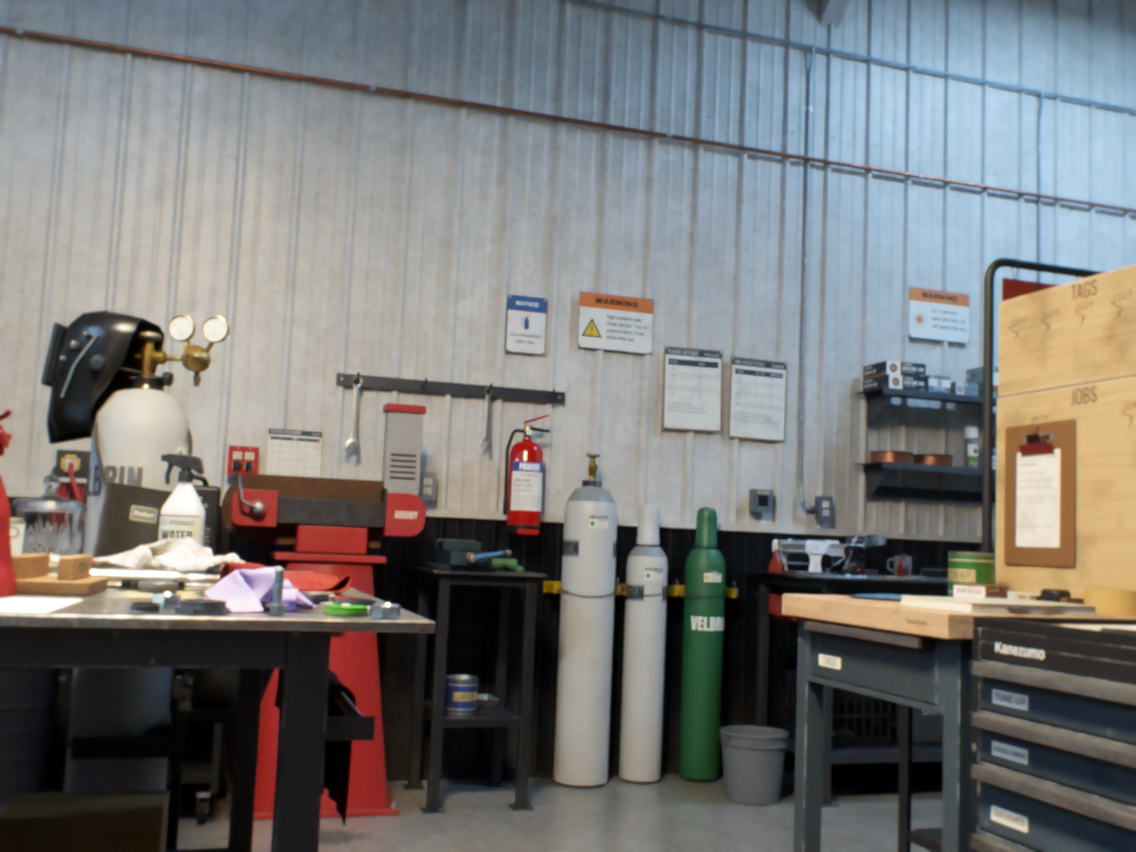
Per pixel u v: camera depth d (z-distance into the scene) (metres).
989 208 5.857
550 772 4.892
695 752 4.920
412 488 4.462
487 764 4.829
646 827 4.086
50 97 4.473
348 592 1.831
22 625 1.145
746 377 5.320
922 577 4.980
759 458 5.338
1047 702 1.752
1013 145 5.934
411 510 4.320
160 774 2.742
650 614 4.882
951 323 5.707
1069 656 1.714
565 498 5.024
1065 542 2.509
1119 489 2.378
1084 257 6.028
